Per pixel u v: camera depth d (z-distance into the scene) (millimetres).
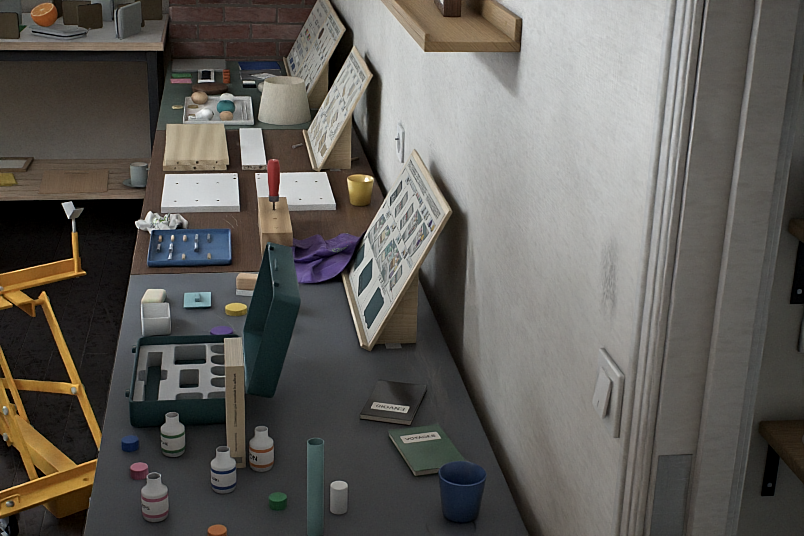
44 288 4644
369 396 2181
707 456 1307
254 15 4979
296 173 3441
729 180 1213
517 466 1942
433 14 2079
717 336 1257
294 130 3963
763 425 1821
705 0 1150
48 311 3357
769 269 1261
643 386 1318
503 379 2025
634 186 1357
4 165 5265
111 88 5431
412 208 2495
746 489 1874
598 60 1476
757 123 1179
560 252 1662
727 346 1263
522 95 1852
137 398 2075
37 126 5444
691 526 1340
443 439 2017
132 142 5529
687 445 1317
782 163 1214
